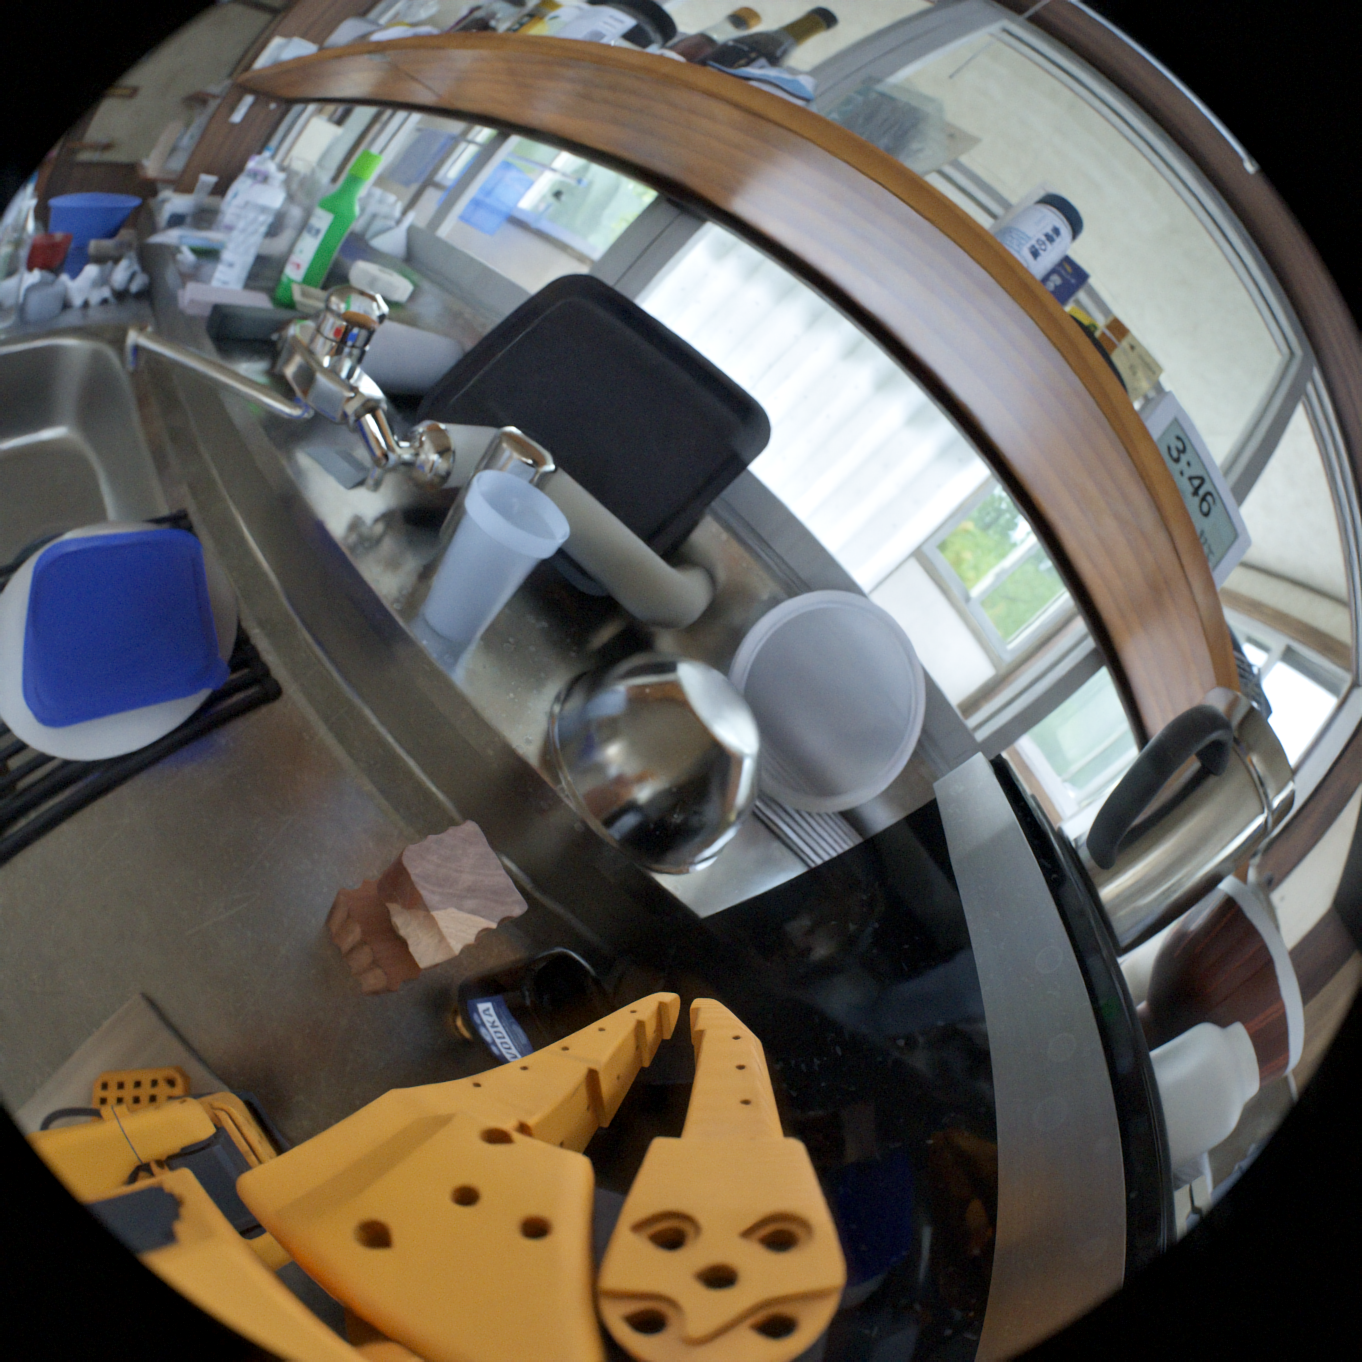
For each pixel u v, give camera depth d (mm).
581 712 289
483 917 141
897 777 486
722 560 470
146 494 259
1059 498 288
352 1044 164
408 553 308
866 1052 106
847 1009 130
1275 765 51
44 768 153
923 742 520
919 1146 62
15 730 81
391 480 347
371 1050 169
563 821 277
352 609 285
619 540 388
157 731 175
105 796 131
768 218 295
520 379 442
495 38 133
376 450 267
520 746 271
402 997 206
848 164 153
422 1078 175
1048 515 333
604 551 386
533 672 324
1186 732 80
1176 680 231
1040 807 158
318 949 191
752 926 221
